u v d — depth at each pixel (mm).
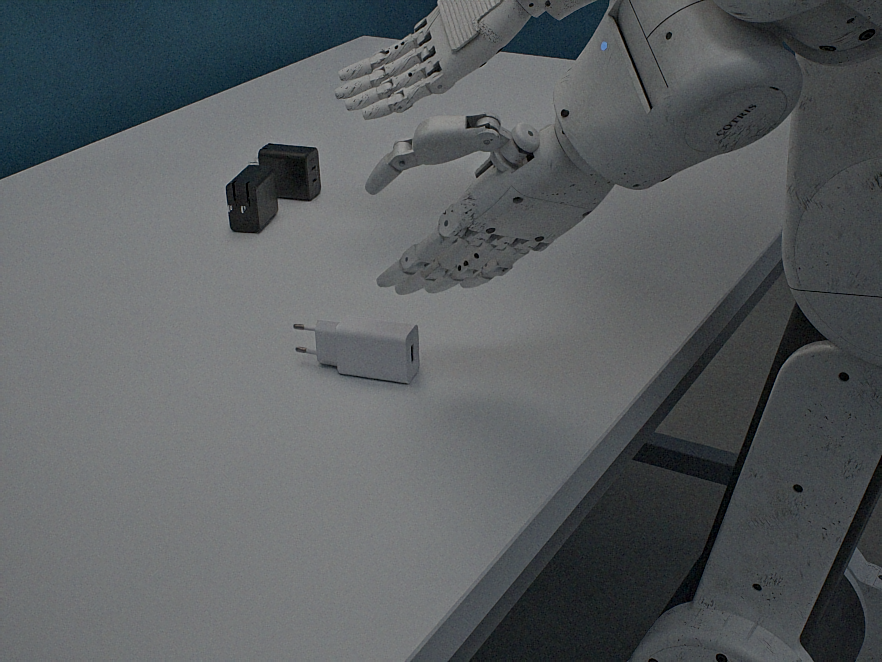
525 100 1456
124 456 781
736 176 1206
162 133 1380
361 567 674
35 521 720
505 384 850
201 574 672
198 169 1268
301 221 1131
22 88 1344
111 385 864
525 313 948
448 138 690
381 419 813
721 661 945
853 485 865
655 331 916
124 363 893
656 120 630
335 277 1018
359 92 1057
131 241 1100
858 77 718
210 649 618
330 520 713
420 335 920
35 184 1241
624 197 1164
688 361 916
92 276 1033
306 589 658
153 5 1485
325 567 674
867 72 714
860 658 1079
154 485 751
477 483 743
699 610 978
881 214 743
